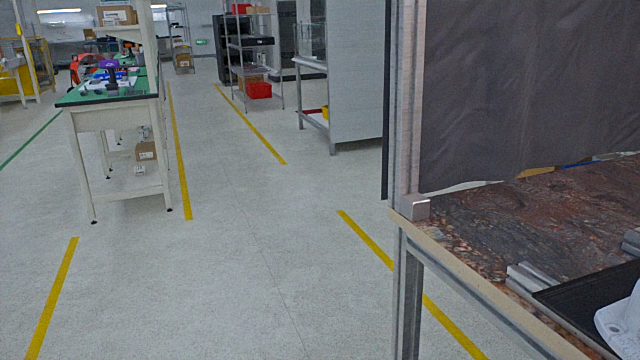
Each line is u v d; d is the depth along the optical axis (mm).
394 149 753
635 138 1024
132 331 1805
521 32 792
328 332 1756
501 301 549
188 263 2297
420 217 738
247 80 6368
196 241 2522
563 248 635
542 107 902
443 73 779
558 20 839
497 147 867
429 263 717
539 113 906
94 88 2903
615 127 1004
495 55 804
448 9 745
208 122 5396
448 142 834
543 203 782
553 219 722
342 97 3763
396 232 809
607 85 956
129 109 2676
